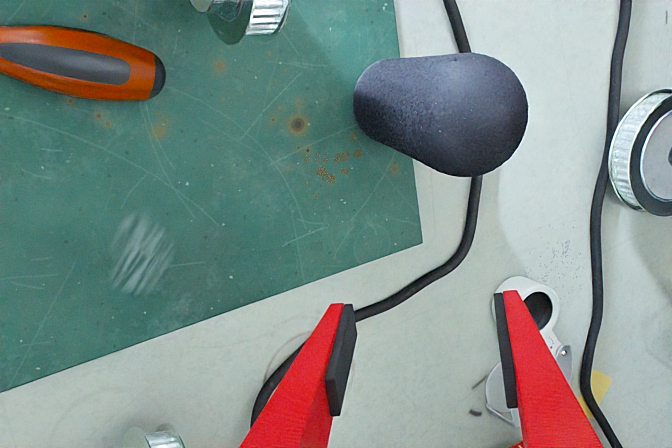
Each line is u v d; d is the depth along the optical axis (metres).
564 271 0.492
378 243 0.424
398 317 0.445
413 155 0.359
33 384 0.364
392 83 0.364
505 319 0.163
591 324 0.508
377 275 0.432
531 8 0.435
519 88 0.340
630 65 0.475
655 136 0.462
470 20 0.420
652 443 0.564
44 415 0.369
